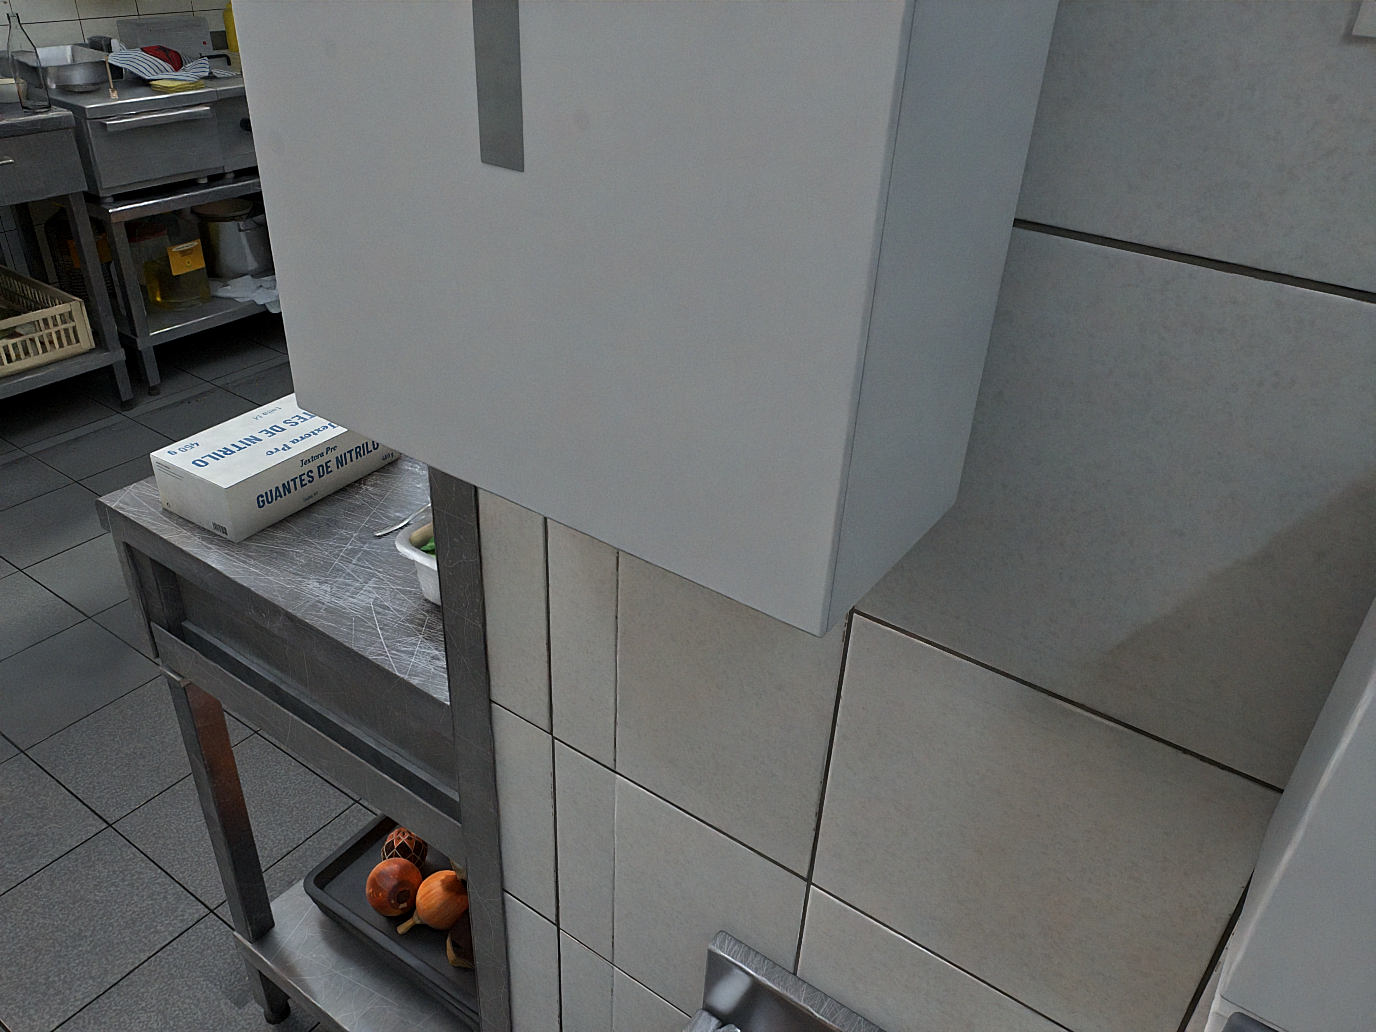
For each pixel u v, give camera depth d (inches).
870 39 10.55
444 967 55.14
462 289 15.51
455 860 39.09
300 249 17.38
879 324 12.21
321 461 44.49
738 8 11.23
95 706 84.25
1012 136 13.83
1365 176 12.91
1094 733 18.38
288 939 58.20
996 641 18.79
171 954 65.83
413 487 46.37
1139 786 18.29
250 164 131.78
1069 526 17.07
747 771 24.17
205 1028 61.83
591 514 15.88
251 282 144.32
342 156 15.85
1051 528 17.27
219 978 64.59
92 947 65.99
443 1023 54.43
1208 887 18.30
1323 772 12.23
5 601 95.20
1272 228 13.71
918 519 16.04
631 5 11.96
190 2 143.85
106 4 135.26
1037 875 20.43
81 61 129.17
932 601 19.25
